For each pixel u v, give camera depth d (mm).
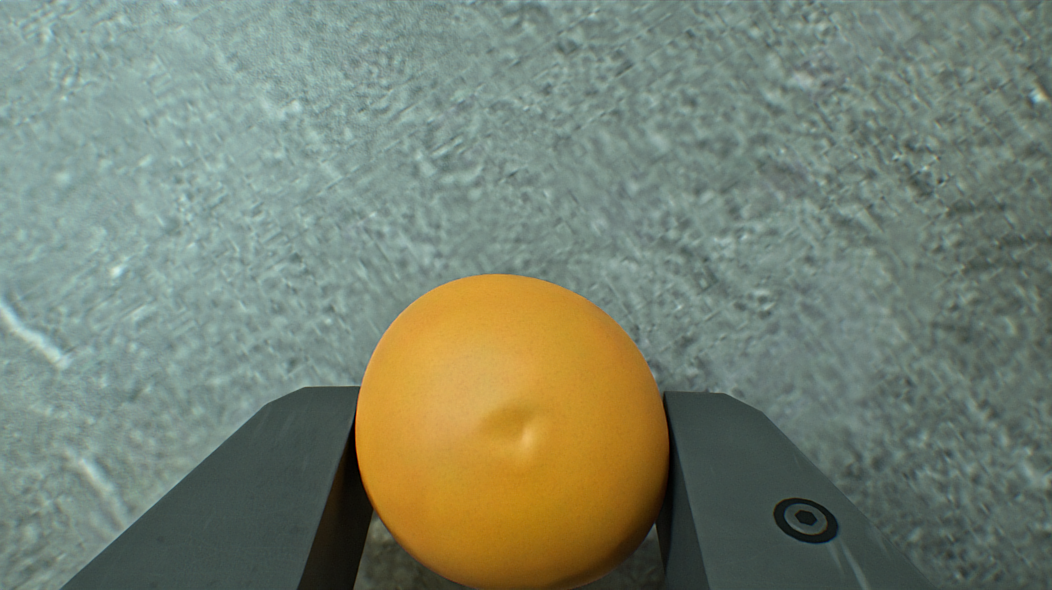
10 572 151
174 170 162
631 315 162
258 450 121
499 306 115
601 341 116
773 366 161
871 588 99
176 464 155
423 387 110
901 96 169
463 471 107
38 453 154
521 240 163
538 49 168
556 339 112
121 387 156
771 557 103
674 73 168
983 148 169
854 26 171
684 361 161
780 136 167
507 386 108
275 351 158
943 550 158
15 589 151
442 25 168
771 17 171
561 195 164
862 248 165
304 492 113
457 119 166
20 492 153
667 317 162
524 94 167
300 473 116
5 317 157
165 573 101
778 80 169
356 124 165
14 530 152
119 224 160
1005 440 161
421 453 108
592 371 111
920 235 166
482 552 110
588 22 169
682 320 162
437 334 113
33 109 163
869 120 169
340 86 166
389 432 112
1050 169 168
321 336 159
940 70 170
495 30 168
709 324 162
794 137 167
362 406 120
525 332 111
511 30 168
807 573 101
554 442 107
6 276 158
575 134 166
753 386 161
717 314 162
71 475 154
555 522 108
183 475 155
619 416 111
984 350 163
